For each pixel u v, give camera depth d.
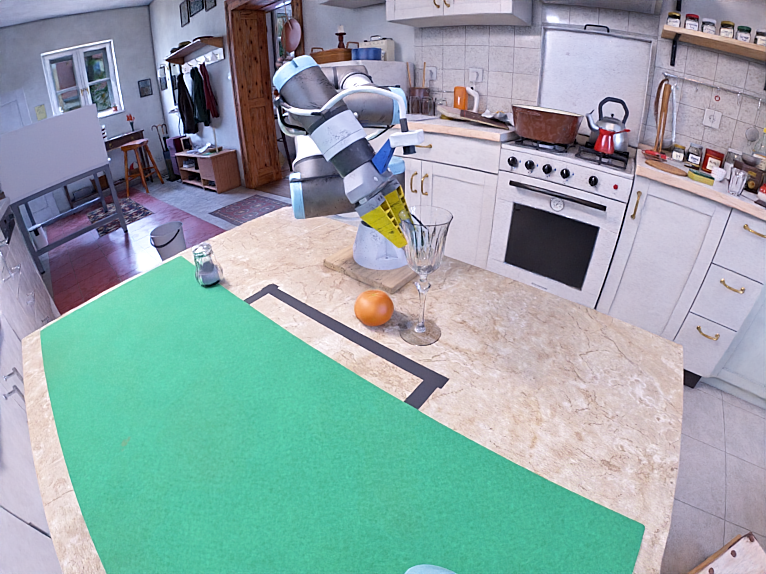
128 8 3.376
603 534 0.266
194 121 3.665
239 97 3.163
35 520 0.346
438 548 0.282
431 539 0.291
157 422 0.402
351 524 0.307
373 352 0.527
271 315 0.608
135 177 4.254
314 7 2.116
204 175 3.748
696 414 1.093
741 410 1.047
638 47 1.098
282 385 0.469
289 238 0.871
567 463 0.349
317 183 0.596
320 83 0.382
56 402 0.406
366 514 0.317
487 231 1.566
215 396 0.448
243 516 0.308
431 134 1.506
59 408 0.398
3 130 2.666
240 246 0.847
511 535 0.285
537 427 0.398
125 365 0.489
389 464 0.367
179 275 0.732
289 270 0.737
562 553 0.259
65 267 2.424
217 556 0.266
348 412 0.431
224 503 0.318
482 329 0.563
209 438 0.389
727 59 0.870
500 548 0.275
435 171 1.591
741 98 0.907
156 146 4.804
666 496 0.285
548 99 1.511
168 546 0.266
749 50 0.721
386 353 0.524
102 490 0.305
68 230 3.287
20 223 2.050
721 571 0.476
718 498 0.772
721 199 0.813
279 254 0.800
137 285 0.703
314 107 0.387
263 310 0.620
